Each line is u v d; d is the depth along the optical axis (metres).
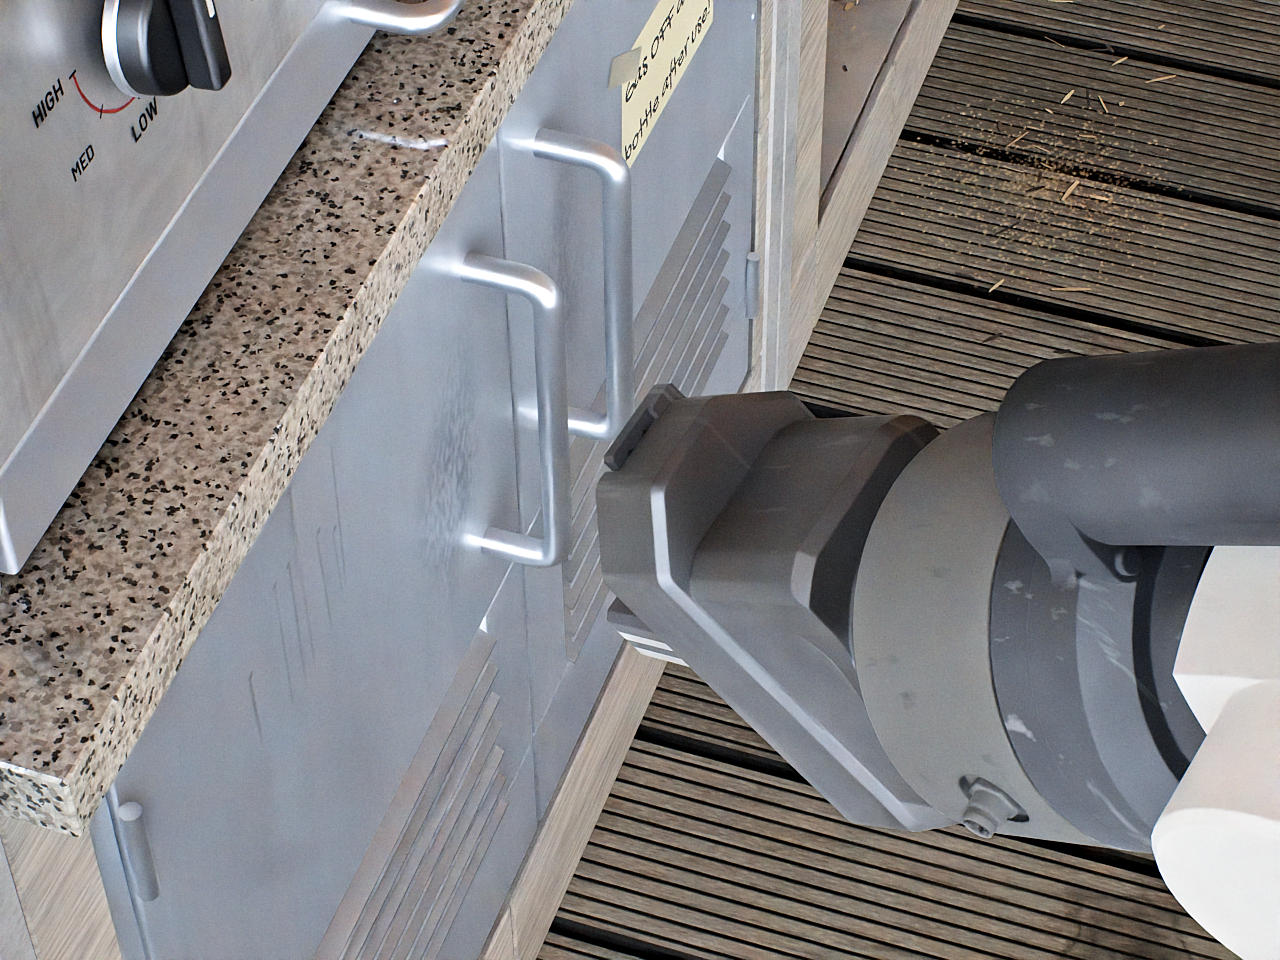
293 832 1.214
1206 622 0.489
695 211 1.646
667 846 1.756
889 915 1.718
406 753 1.346
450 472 1.308
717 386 1.807
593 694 1.683
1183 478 0.470
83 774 0.901
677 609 0.613
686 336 1.678
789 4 1.732
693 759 1.800
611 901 1.728
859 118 2.077
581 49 1.347
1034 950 1.700
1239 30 2.305
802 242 1.948
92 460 0.985
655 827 1.764
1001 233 2.138
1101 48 2.295
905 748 0.562
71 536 0.961
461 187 1.123
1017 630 0.523
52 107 0.891
